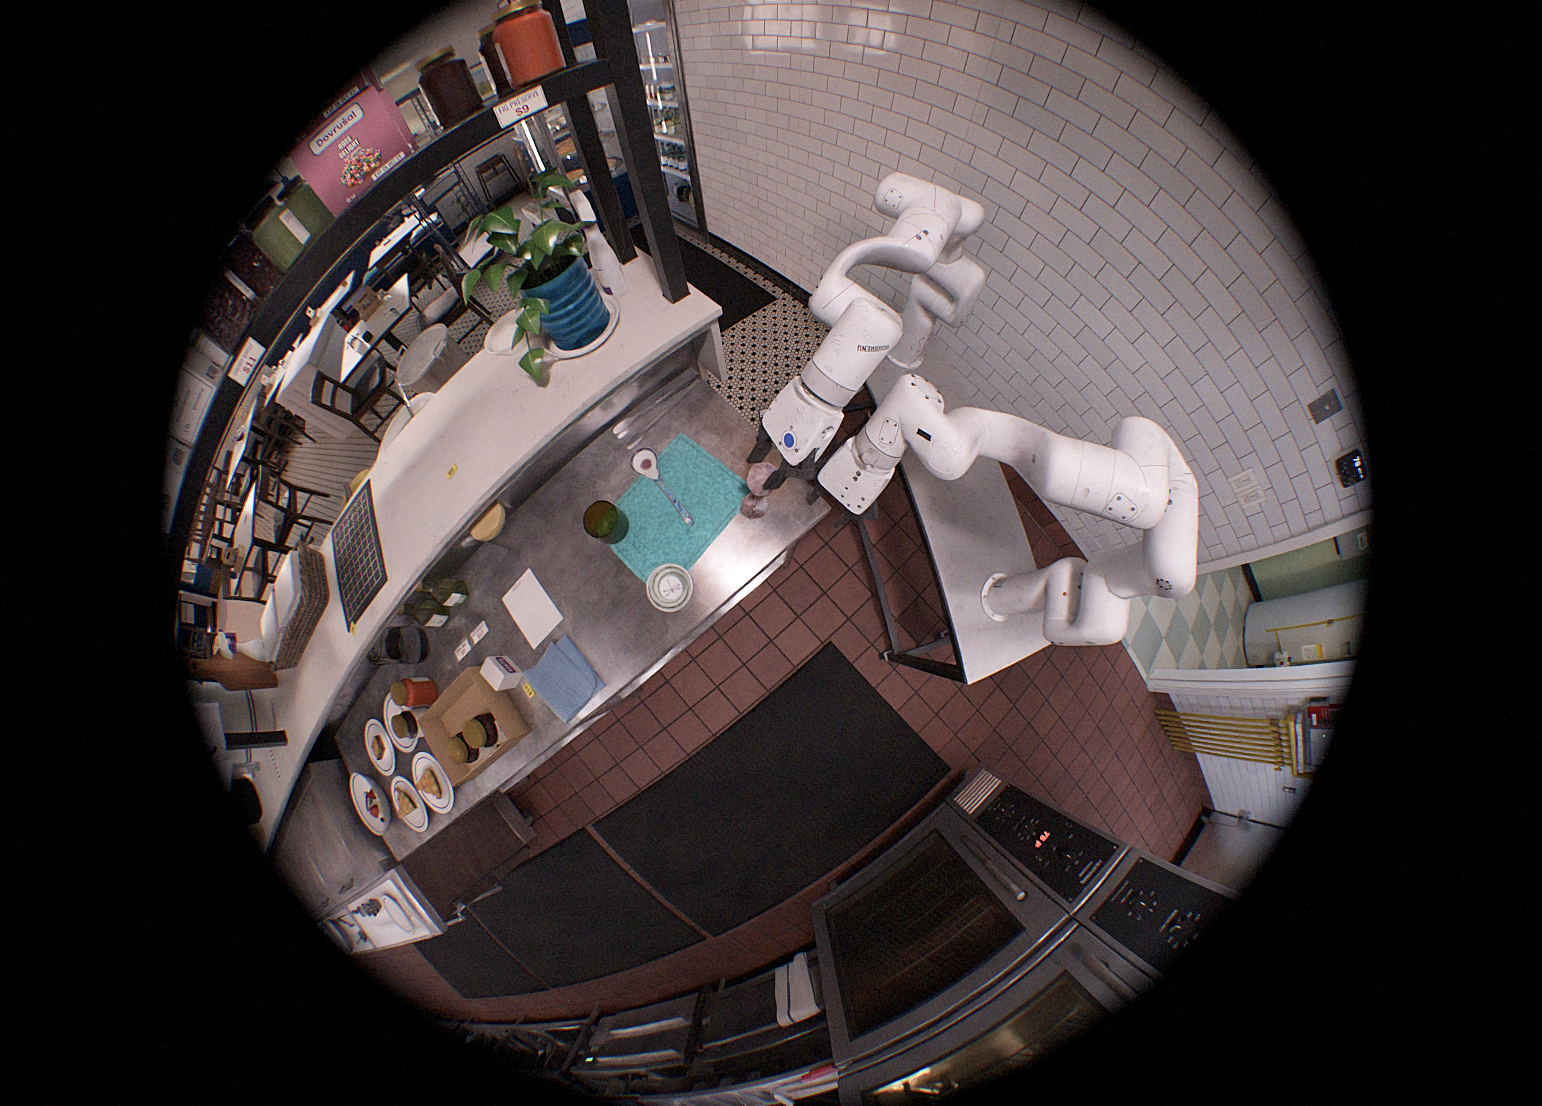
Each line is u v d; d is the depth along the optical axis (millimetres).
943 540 875
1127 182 398
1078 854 483
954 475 425
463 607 712
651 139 325
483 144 2019
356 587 481
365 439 1934
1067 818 619
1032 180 627
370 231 1747
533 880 1142
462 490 537
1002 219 815
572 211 1960
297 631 390
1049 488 352
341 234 139
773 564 1391
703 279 2148
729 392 1888
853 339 395
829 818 1308
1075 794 1241
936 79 535
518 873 1146
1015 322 1080
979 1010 238
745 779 1370
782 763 1391
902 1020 310
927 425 429
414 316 2330
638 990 917
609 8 119
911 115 710
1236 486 573
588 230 492
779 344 1977
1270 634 1035
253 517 987
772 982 812
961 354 1419
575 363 602
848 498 602
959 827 941
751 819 1313
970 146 678
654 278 662
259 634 1388
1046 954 286
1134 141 288
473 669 607
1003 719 1410
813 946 1073
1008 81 402
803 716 1449
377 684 638
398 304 1338
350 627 456
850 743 1410
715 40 752
